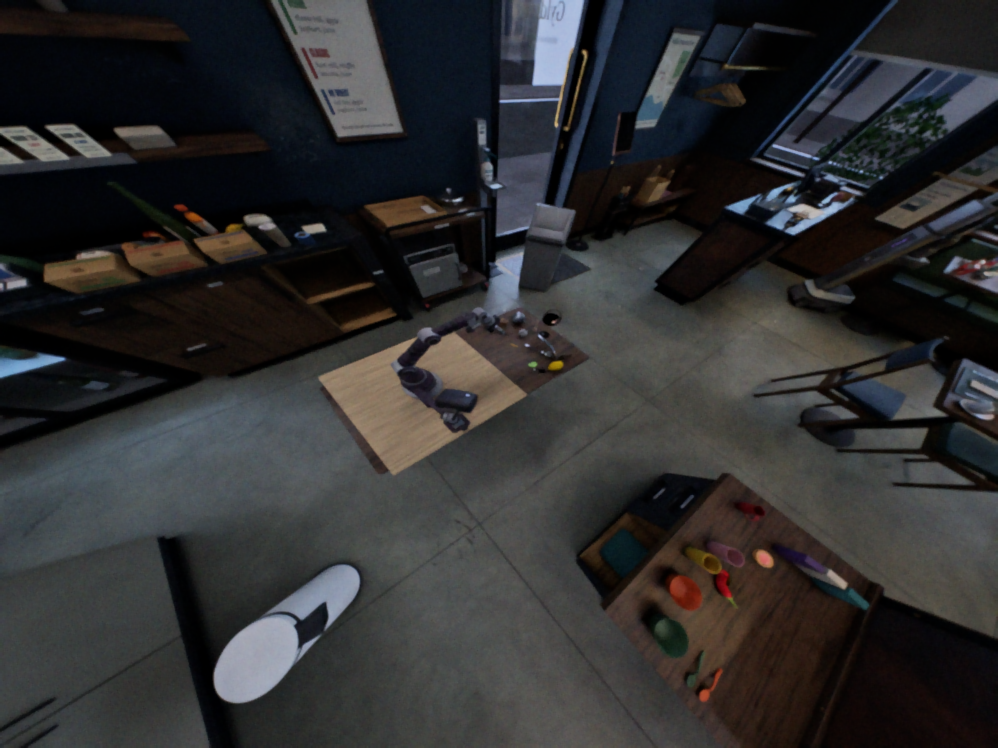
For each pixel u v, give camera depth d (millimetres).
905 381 2185
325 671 1018
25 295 886
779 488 1581
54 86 768
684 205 3362
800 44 2057
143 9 741
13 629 717
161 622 942
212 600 1102
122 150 838
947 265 1957
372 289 2055
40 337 1061
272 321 1432
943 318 2241
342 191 1392
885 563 1400
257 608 1100
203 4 779
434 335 633
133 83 828
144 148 859
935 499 1626
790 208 1815
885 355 1467
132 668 822
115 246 1061
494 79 1317
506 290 2408
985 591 1366
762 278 2901
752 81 2339
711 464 1630
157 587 999
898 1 1733
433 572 1217
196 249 1095
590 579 1030
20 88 745
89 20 642
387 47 1042
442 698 1005
